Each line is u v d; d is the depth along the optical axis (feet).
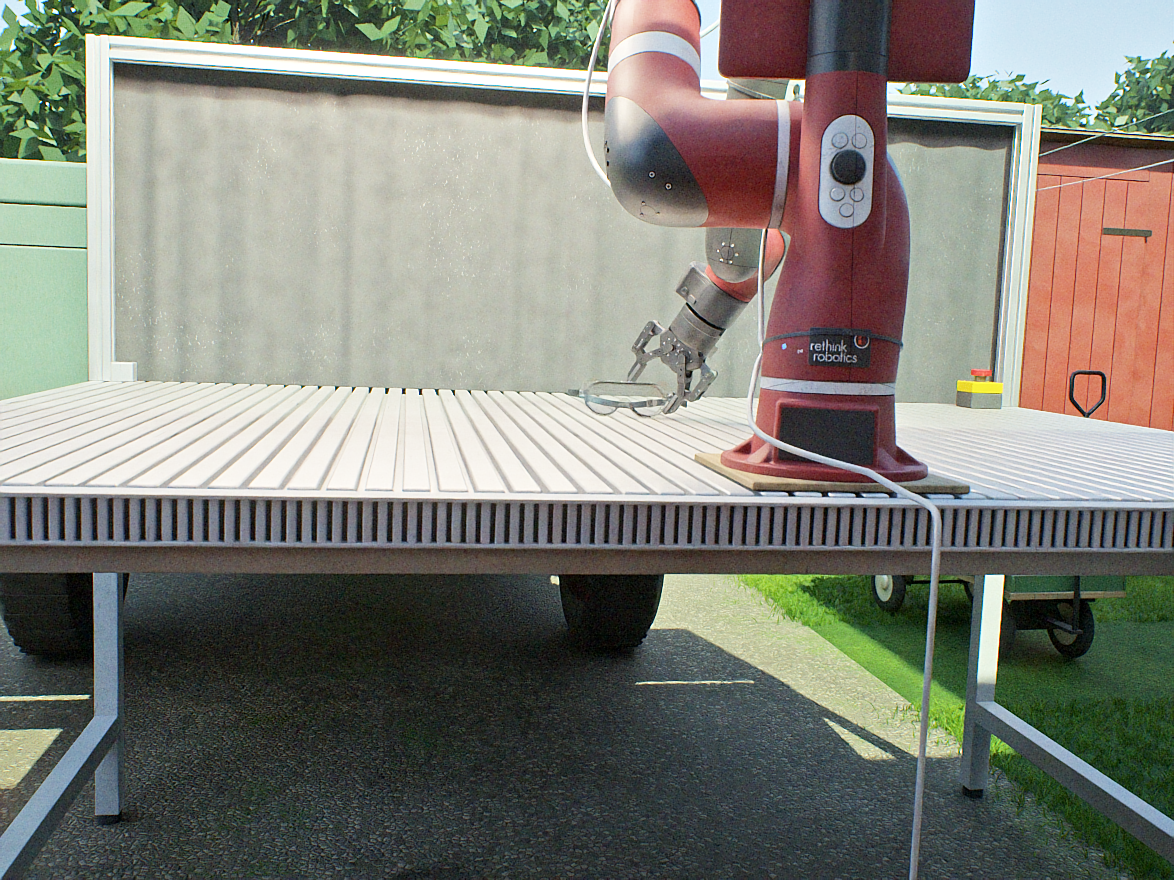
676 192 3.828
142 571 3.163
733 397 8.388
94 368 6.967
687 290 5.579
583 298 7.528
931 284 7.919
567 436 4.797
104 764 7.197
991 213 7.920
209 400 5.895
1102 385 10.992
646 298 7.603
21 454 3.610
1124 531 3.479
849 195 3.567
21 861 5.386
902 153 7.765
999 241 7.939
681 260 7.620
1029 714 9.996
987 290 7.974
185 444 4.056
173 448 3.896
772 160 3.771
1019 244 7.818
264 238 7.179
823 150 3.597
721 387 7.740
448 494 3.198
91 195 6.854
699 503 3.253
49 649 10.237
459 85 7.201
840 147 3.569
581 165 7.437
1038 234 21.361
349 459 3.789
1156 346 22.172
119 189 7.006
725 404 7.080
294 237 7.224
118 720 7.186
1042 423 6.538
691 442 4.750
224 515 3.063
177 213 7.091
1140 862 7.196
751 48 3.743
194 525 3.044
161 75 6.973
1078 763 7.001
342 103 7.176
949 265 7.906
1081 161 21.434
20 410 4.994
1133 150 21.596
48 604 9.752
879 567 3.507
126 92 6.954
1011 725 7.636
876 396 3.613
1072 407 21.888
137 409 5.251
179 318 7.161
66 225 7.458
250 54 6.910
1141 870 7.075
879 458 3.575
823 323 3.573
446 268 7.375
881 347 3.605
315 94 7.137
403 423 5.479
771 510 3.304
